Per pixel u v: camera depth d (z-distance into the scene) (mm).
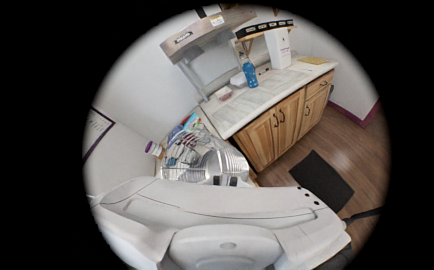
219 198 69
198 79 634
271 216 57
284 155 1209
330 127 1049
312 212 58
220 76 684
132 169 444
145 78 405
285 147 1000
